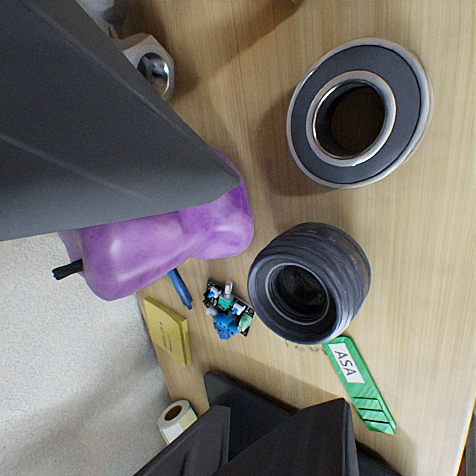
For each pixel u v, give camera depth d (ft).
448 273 0.451
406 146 0.359
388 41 0.328
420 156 0.416
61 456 1.143
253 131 0.576
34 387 1.038
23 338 0.994
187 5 0.559
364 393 0.643
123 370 1.341
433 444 0.590
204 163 0.204
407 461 0.651
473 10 0.325
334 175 0.429
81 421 1.197
